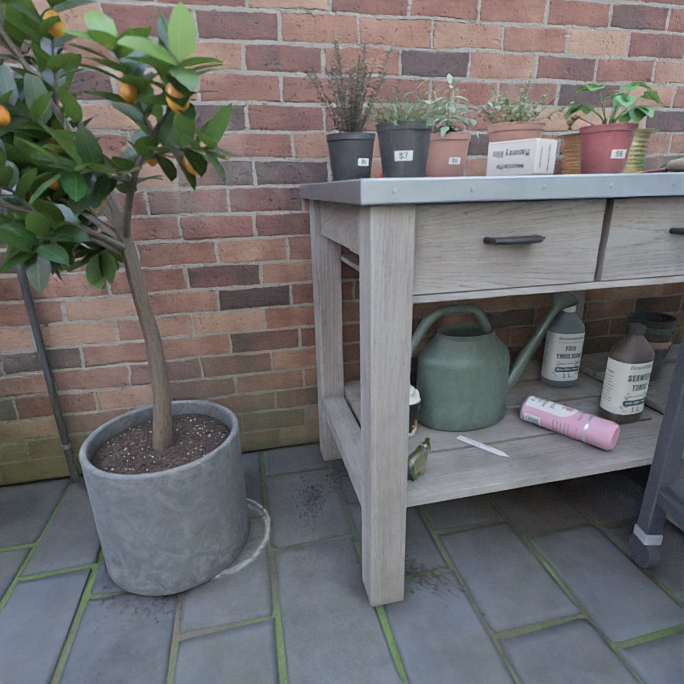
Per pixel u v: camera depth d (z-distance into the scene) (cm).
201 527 92.5
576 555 102.3
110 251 92.2
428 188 64.0
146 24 104.7
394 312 71.1
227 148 116.7
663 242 80.9
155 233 119.3
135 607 92.2
